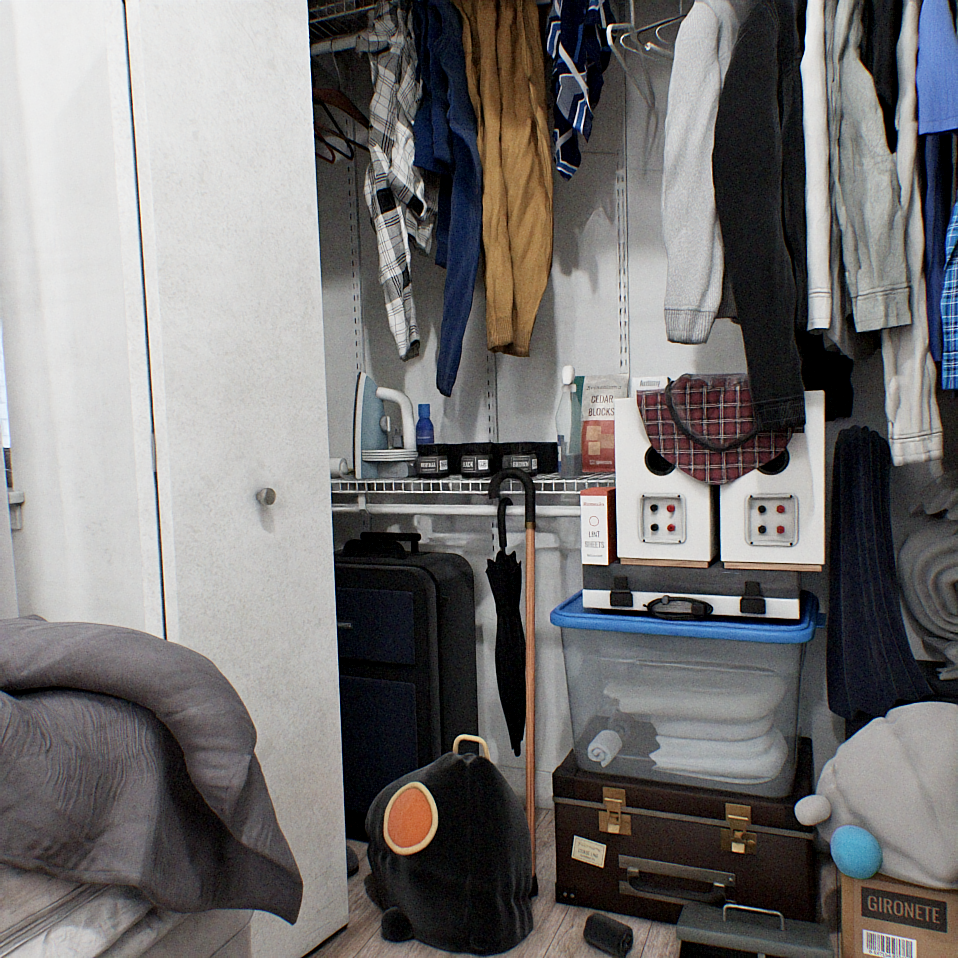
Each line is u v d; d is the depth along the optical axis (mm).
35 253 1841
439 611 2063
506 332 1877
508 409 2268
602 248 2138
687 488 1693
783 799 1696
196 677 1080
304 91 1646
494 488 1932
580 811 1825
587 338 2171
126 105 1387
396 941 1745
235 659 1529
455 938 1692
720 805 1716
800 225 1492
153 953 1119
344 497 2483
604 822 1806
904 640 1745
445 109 1891
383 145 1987
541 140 1811
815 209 1466
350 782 2108
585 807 1821
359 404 2135
